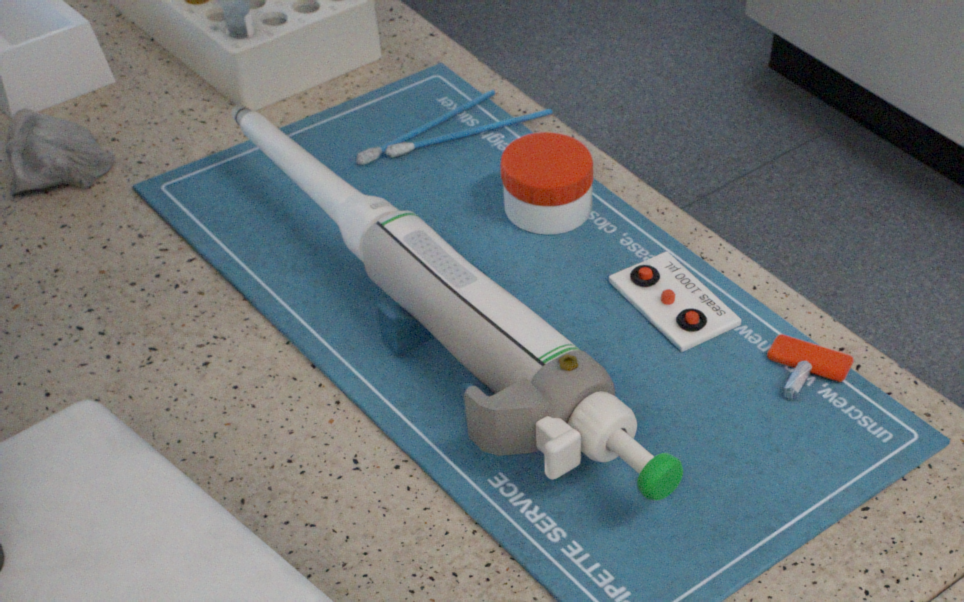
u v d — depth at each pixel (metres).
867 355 0.494
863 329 1.865
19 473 0.381
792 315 0.506
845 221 2.015
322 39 0.577
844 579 0.427
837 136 2.150
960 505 0.448
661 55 2.279
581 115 2.164
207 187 0.536
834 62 2.047
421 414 0.462
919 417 0.470
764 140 2.138
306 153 0.506
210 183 0.538
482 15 2.334
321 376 0.477
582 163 0.518
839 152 2.123
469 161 0.554
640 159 2.096
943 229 2.009
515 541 0.428
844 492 0.446
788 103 2.203
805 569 0.429
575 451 0.423
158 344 0.483
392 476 0.448
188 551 0.366
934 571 0.430
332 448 0.455
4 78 0.549
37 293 0.497
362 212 0.478
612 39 2.304
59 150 0.528
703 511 0.439
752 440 0.460
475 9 2.345
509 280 0.509
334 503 0.439
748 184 2.065
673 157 2.102
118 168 0.546
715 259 0.526
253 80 0.565
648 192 0.551
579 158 0.520
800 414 0.469
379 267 0.471
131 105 0.572
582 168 0.516
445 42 0.614
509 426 0.426
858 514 0.444
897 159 2.115
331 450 0.454
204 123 0.567
